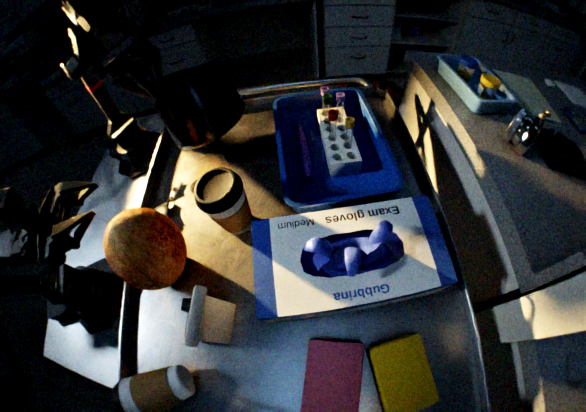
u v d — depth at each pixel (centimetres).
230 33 190.3
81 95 153.4
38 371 89.3
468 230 44.6
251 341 30.4
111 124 60.4
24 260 28.7
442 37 169.1
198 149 48.5
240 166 45.2
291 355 29.2
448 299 30.9
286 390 26.9
